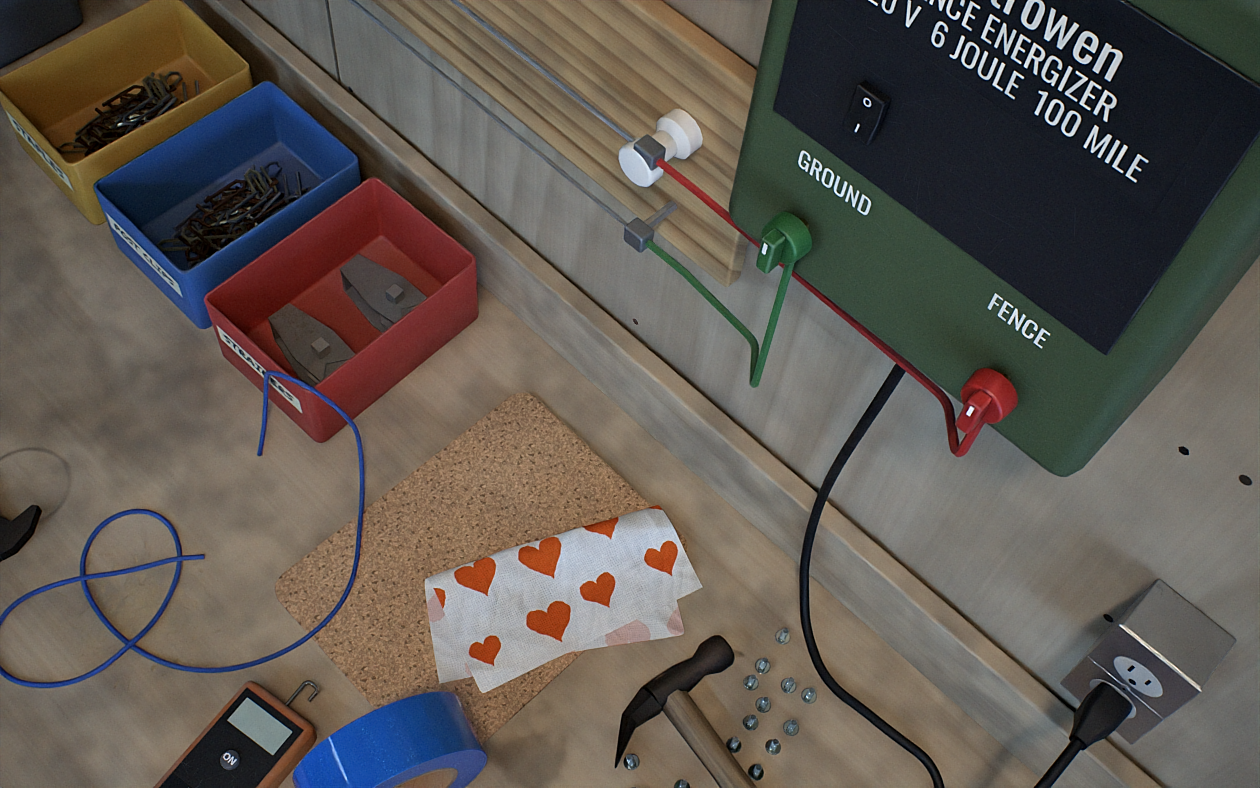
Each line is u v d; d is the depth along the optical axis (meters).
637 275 1.100
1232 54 0.463
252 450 1.171
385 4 1.091
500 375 1.232
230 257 1.189
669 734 1.064
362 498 1.144
